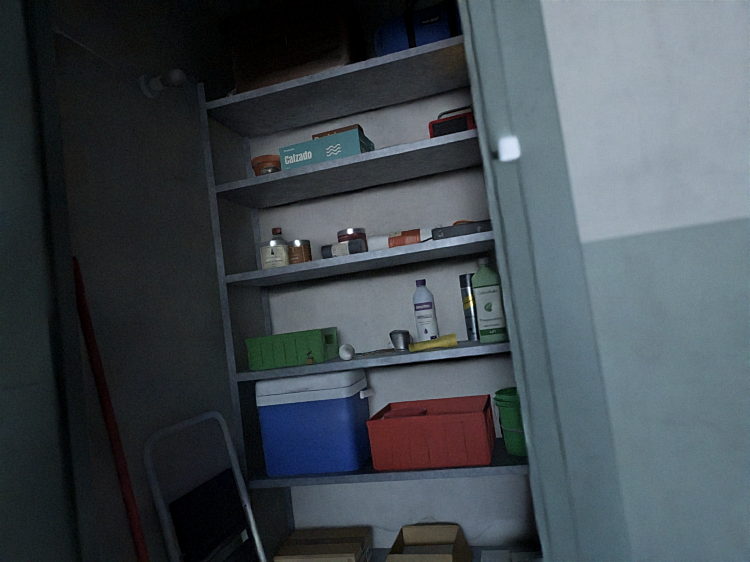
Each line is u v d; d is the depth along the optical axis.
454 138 1.629
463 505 1.926
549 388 0.686
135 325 1.410
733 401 0.632
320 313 2.099
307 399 1.751
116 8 1.531
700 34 0.657
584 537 0.657
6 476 0.777
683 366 0.647
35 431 0.834
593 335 0.664
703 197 0.649
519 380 0.739
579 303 0.669
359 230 1.885
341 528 1.951
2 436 0.780
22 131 0.894
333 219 2.101
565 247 0.676
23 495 0.799
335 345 1.940
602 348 0.671
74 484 0.926
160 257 1.558
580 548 0.658
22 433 0.812
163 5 1.776
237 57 1.902
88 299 1.265
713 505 0.633
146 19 1.668
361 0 2.107
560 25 0.701
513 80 0.702
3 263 0.824
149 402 1.418
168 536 1.317
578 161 0.688
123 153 1.466
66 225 0.993
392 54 1.691
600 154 0.681
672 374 0.650
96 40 1.428
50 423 0.863
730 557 0.626
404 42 1.746
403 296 2.015
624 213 0.671
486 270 1.661
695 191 0.651
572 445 0.665
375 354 1.817
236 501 1.622
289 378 1.783
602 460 0.655
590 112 0.686
